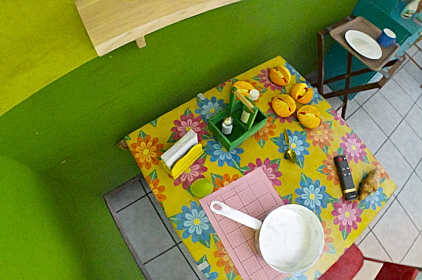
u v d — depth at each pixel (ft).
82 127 2.361
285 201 2.179
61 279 1.652
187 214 2.126
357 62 4.601
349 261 2.657
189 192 2.225
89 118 2.323
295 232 2.010
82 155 2.780
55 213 2.272
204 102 2.703
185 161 2.209
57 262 1.763
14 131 1.724
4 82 1.322
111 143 3.002
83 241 2.512
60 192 2.682
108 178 3.819
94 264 2.397
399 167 4.822
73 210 2.759
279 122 2.589
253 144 2.461
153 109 2.975
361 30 3.315
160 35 2.003
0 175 1.632
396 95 5.922
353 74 4.313
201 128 2.546
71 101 1.962
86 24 1.084
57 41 1.400
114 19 1.090
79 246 2.345
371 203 2.133
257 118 2.568
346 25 3.274
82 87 1.922
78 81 1.835
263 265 1.892
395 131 5.314
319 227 1.837
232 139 2.463
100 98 2.195
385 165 4.857
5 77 1.300
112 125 2.696
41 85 1.595
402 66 6.592
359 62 4.548
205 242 2.006
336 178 2.278
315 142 2.476
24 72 1.393
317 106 2.703
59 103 1.877
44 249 1.700
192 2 1.148
